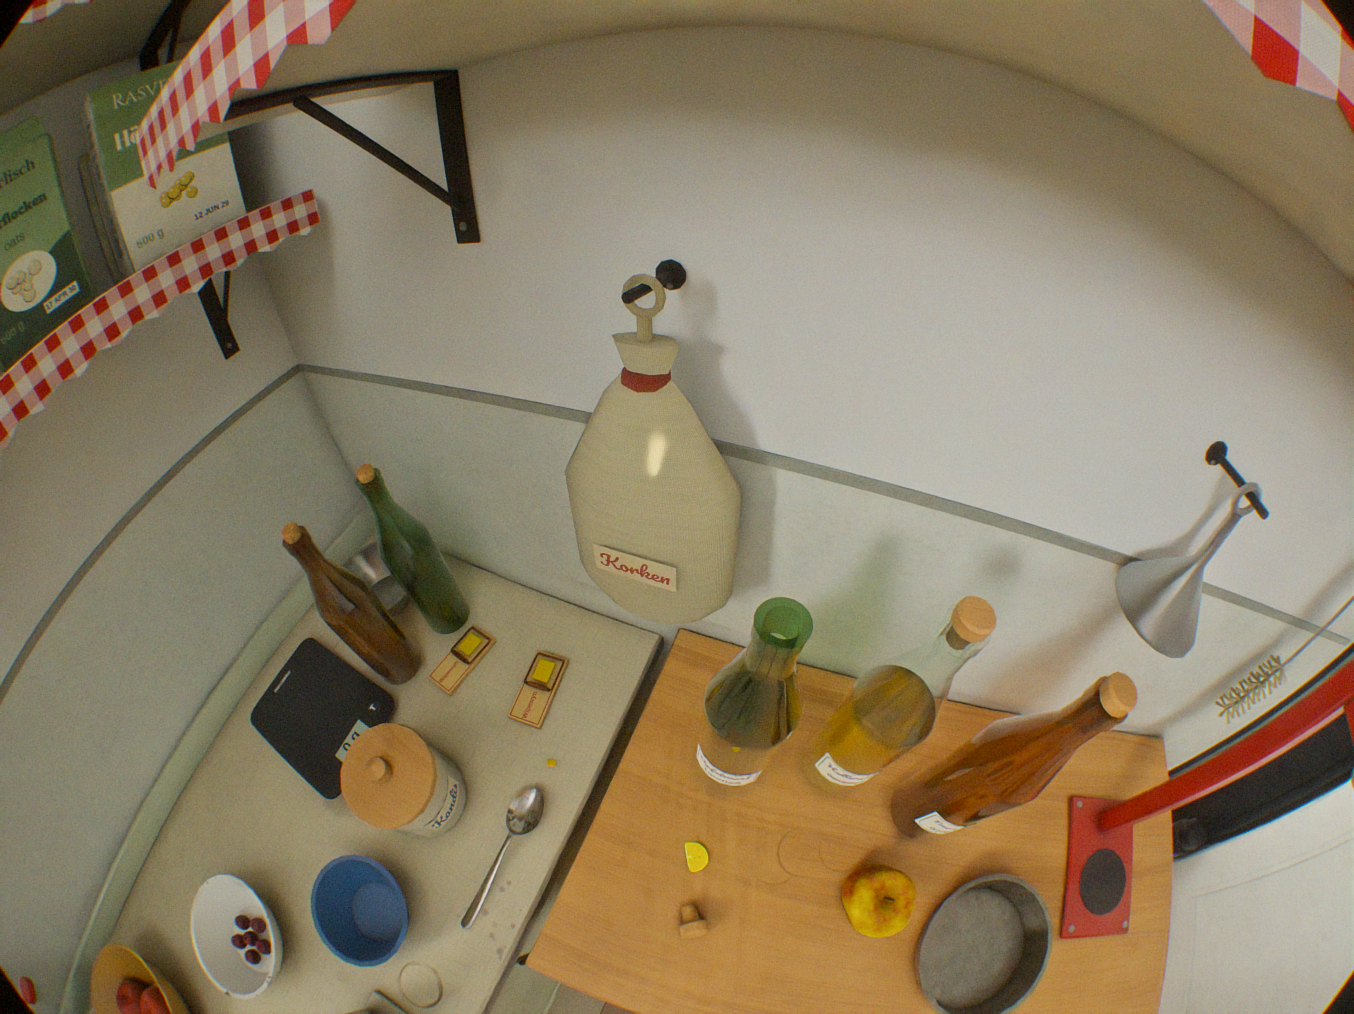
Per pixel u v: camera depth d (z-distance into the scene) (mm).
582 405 391
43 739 156
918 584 390
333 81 140
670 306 302
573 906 342
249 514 489
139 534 322
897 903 292
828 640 495
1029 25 71
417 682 545
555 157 247
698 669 536
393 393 474
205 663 428
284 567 563
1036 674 411
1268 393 144
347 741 457
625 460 312
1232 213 103
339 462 636
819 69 168
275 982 222
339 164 283
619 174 246
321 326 442
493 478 511
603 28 164
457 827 419
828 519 379
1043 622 360
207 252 219
